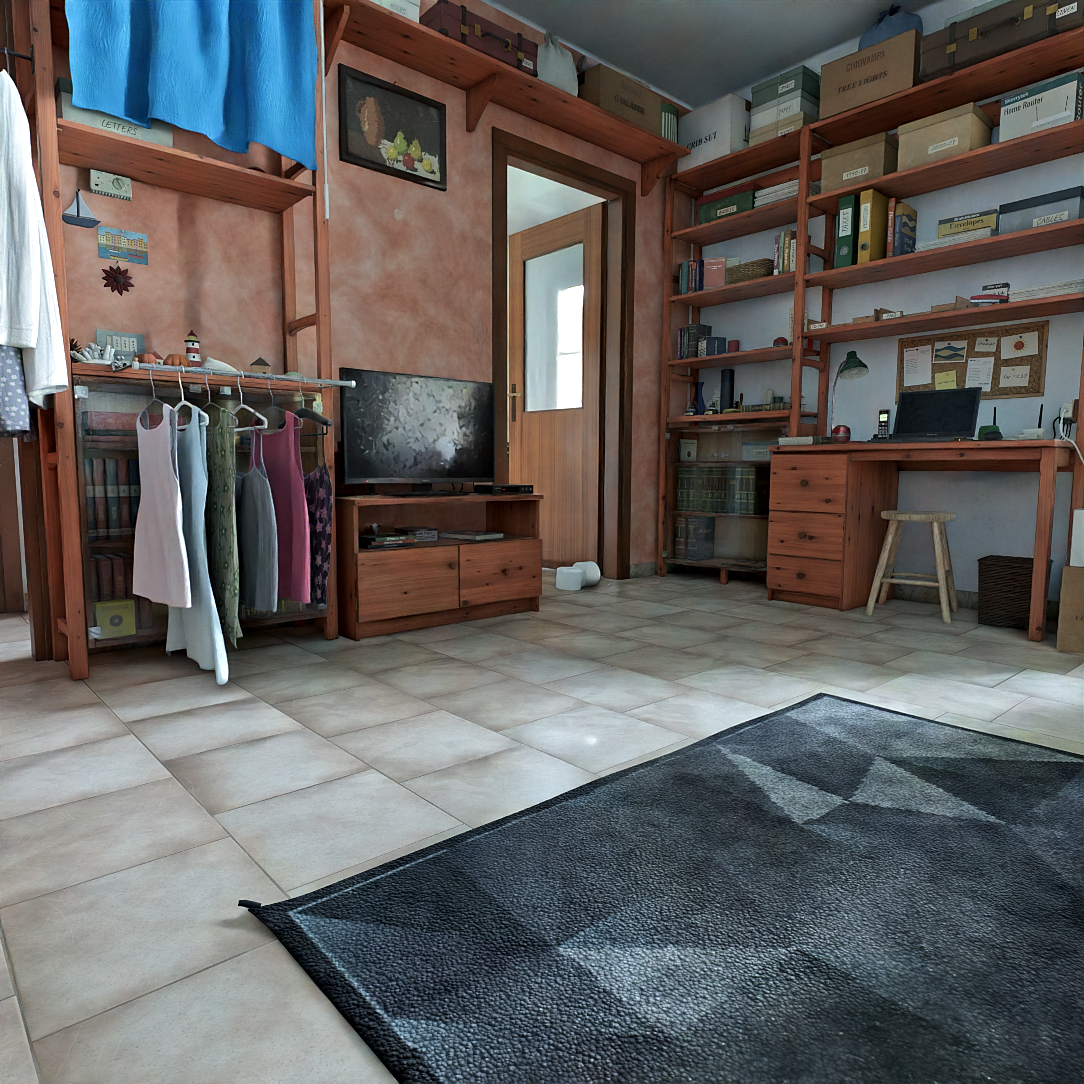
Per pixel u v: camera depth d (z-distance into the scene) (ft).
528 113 11.587
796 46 12.226
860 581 11.256
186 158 7.557
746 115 12.843
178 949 3.224
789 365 13.223
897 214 10.872
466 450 10.464
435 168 10.654
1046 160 10.088
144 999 2.920
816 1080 2.527
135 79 7.163
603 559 14.232
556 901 3.561
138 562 7.248
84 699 6.669
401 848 4.087
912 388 11.660
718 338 13.401
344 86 9.622
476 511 11.662
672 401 14.624
